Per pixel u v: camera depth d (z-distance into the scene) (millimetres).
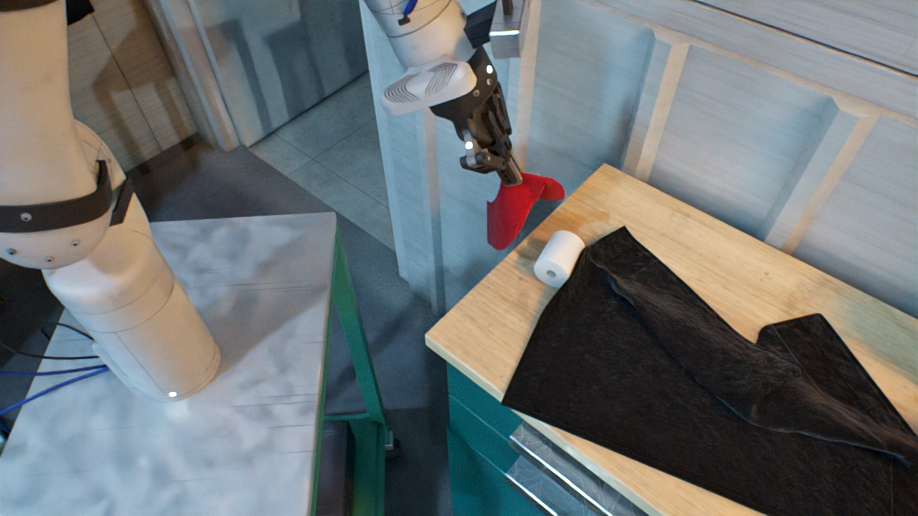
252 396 662
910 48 615
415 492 1417
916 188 673
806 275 789
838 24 645
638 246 818
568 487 662
